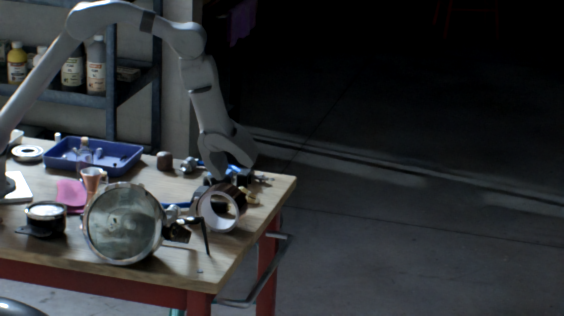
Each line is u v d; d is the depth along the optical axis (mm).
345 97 6148
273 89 6215
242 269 4295
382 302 4113
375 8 7887
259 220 2697
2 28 4846
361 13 7749
